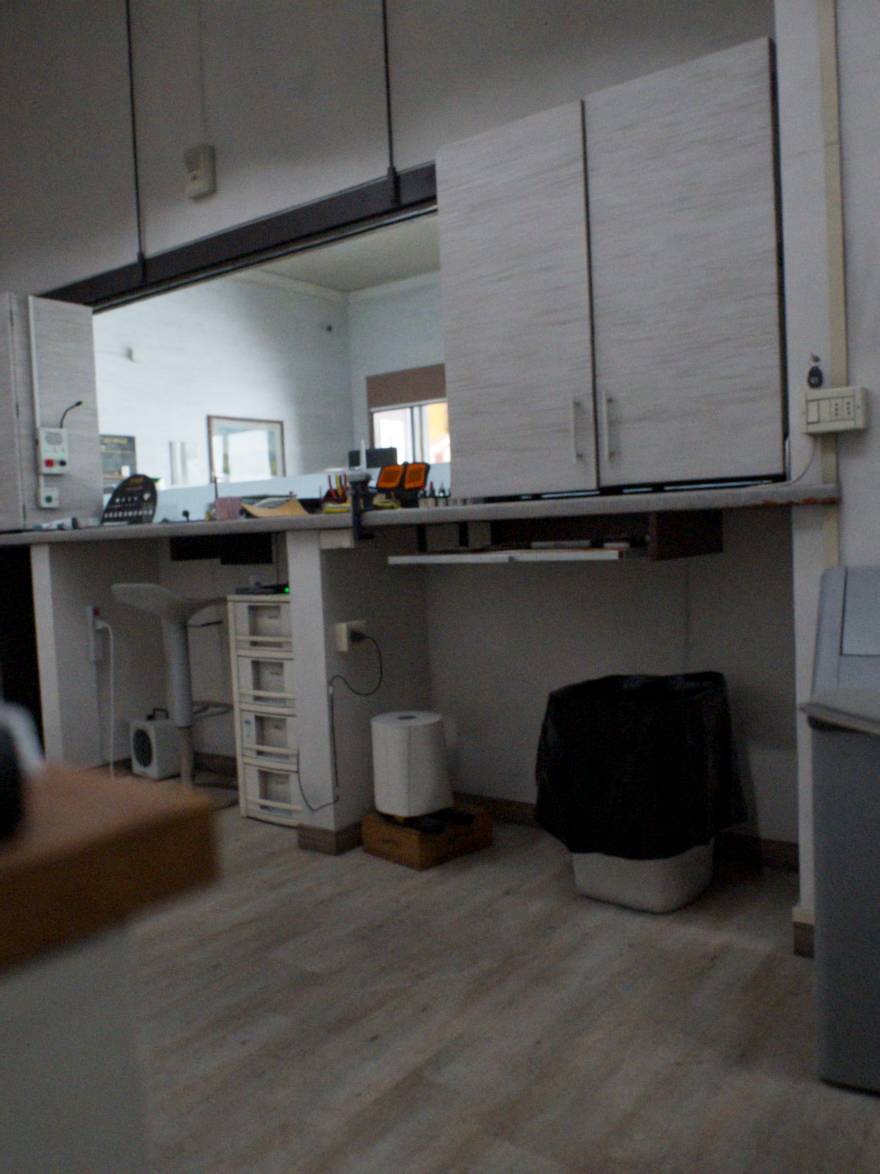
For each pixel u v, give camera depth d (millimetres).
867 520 1887
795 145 1912
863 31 1821
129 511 3980
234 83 3494
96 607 3706
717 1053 1665
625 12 2590
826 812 1513
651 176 2174
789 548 2461
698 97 2096
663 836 2169
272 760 3089
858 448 1887
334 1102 1575
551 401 2360
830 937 1523
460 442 2539
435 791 2700
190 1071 1685
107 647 3787
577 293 2294
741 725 2570
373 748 2748
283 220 3371
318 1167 1411
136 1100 333
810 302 1919
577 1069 1639
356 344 9045
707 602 2601
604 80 2641
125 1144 329
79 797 360
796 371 1946
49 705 3652
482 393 2484
